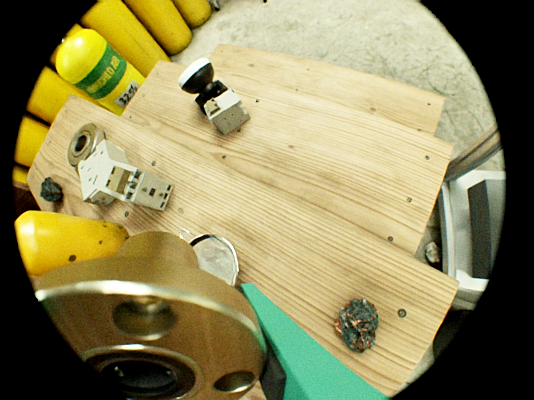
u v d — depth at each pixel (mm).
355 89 674
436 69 822
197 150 564
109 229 308
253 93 560
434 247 653
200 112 595
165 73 690
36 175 482
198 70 472
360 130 455
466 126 733
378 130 444
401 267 222
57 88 817
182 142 586
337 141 463
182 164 341
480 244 480
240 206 294
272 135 512
